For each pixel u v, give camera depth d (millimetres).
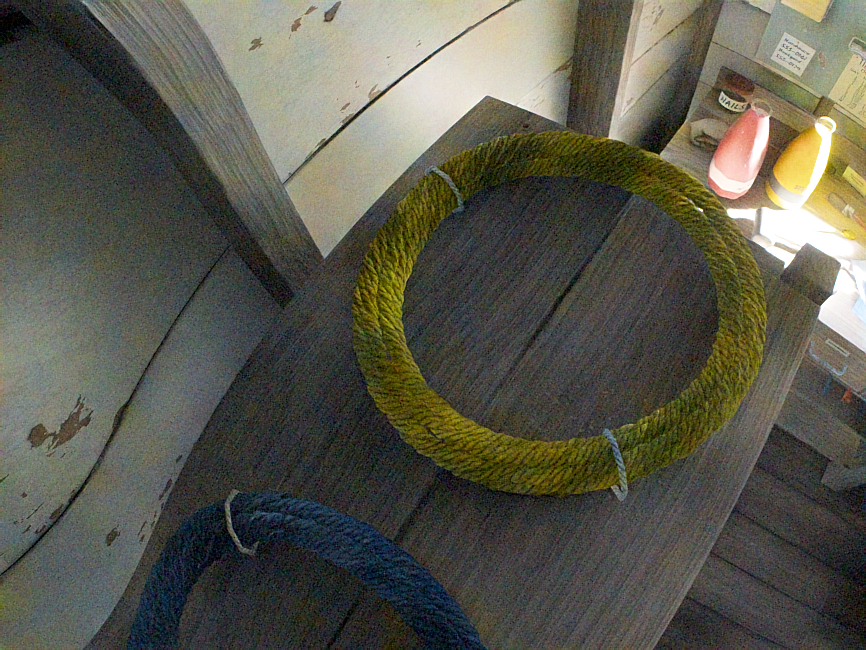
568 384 370
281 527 293
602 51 701
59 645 358
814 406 1770
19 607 309
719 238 373
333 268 387
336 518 297
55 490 288
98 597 372
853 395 1793
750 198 1216
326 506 319
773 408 373
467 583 327
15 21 182
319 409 354
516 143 380
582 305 388
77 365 266
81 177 215
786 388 378
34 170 199
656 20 936
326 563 323
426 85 494
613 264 400
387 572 286
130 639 258
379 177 533
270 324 503
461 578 328
